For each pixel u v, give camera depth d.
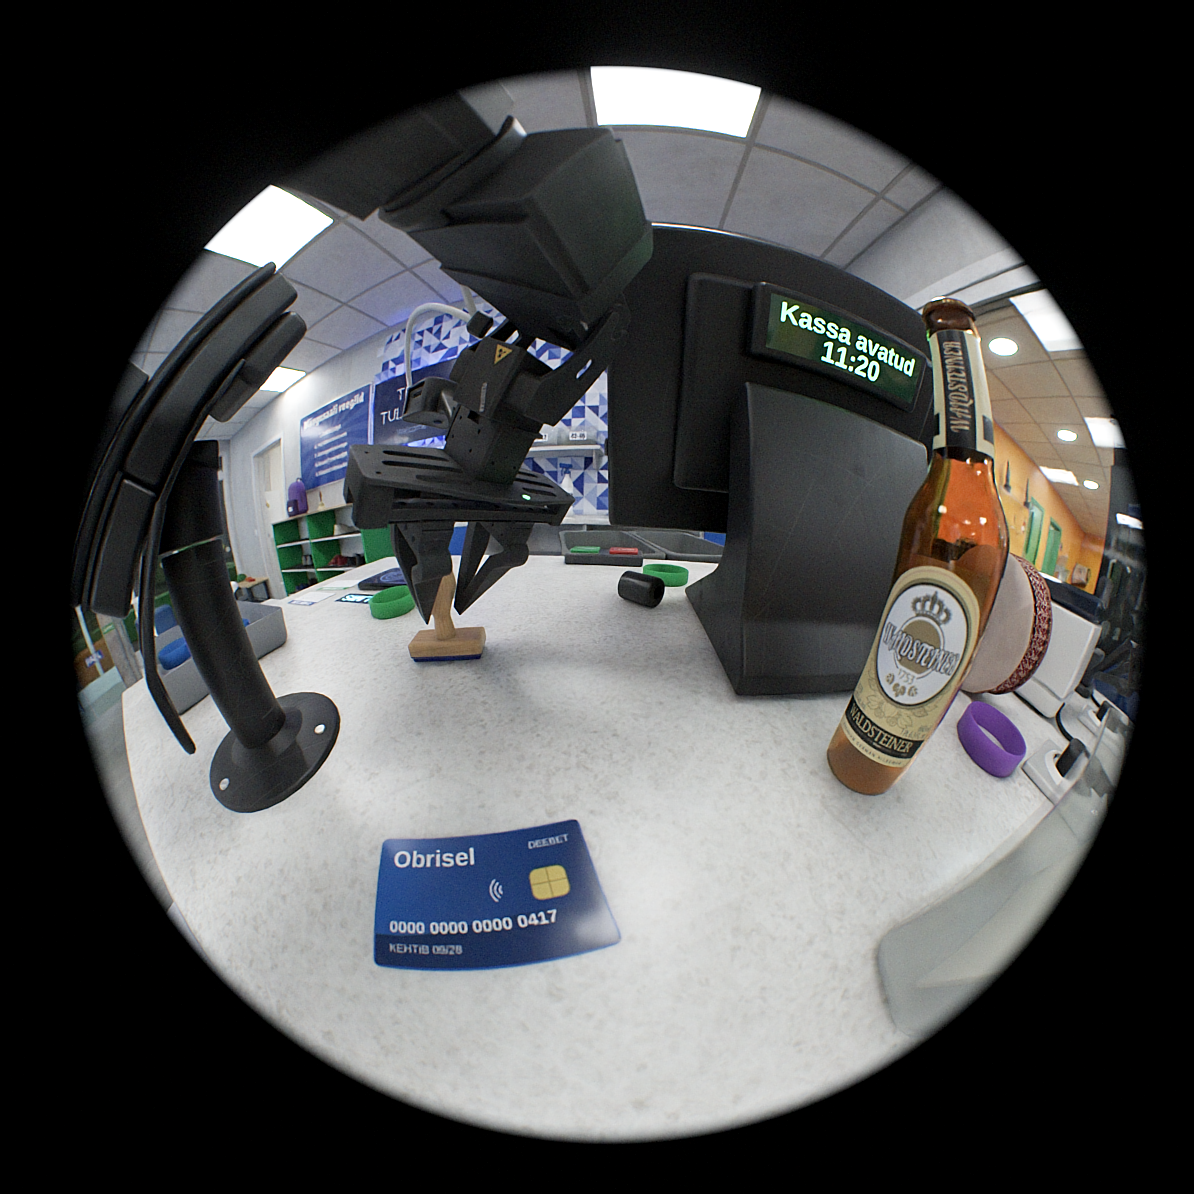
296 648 0.192
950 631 0.058
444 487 0.109
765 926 0.052
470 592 0.201
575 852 0.085
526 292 0.057
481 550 0.207
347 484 0.093
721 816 0.100
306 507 1.727
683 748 0.139
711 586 0.244
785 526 0.159
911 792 0.082
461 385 0.098
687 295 0.129
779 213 0.397
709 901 0.065
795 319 0.113
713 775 0.121
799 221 0.399
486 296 0.072
